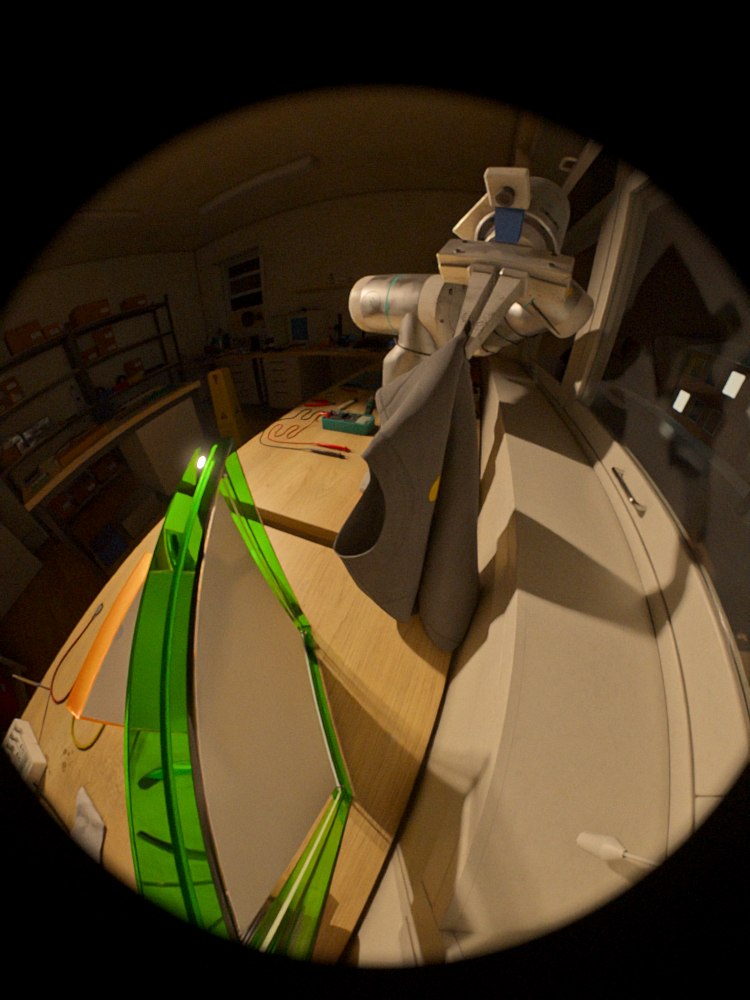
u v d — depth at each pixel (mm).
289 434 754
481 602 312
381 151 563
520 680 136
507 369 836
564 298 139
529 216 113
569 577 192
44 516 539
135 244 882
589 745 96
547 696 126
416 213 1198
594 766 84
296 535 666
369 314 354
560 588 184
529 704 124
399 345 358
